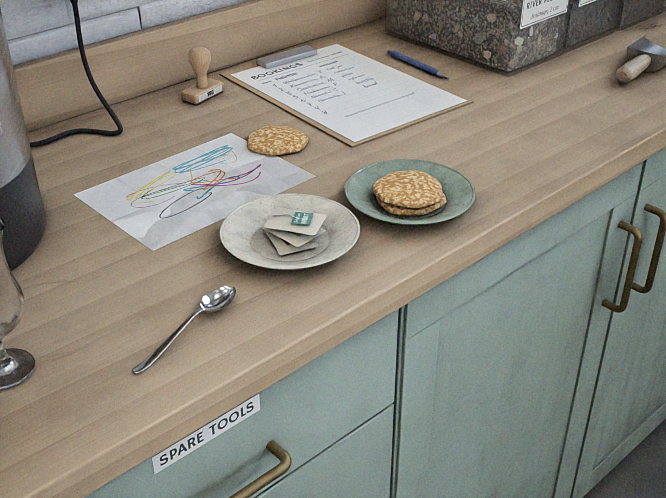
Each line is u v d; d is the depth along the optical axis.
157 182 1.048
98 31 1.203
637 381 1.592
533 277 1.122
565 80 1.309
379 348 0.936
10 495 0.647
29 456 0.679
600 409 1.500
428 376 1.028
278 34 1.400
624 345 1.465
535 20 1.301
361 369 0.929
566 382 1.351
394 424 1.033
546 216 1.034
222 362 0.772
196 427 0.749
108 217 0.981
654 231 1.347
